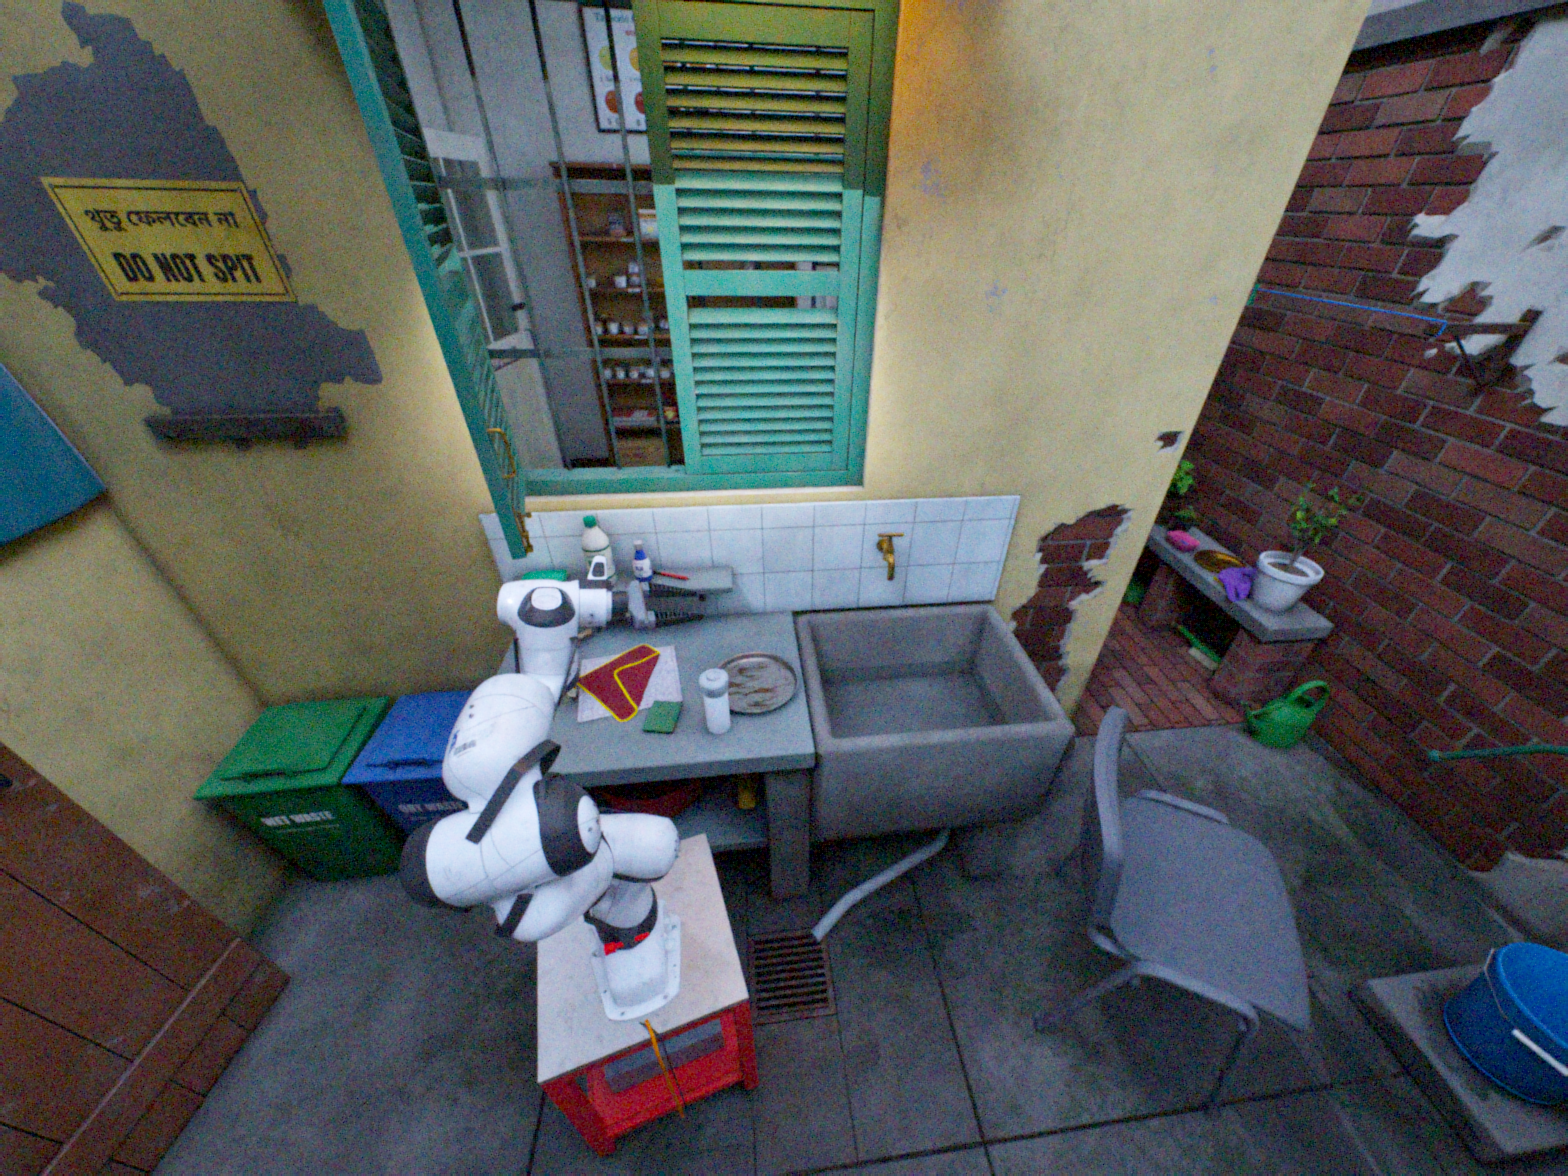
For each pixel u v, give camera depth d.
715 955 1.168
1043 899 1.856
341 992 1.603
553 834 0.647
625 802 1.583
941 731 1.429
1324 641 2.407
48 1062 1.111
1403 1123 1.417
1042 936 1.762
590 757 1.342
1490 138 1.789
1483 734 1.903
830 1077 1.470
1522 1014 1.303
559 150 1.183
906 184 1.217
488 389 1.226
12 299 1.149
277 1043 1.505
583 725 1.422
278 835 1.668
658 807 1.641
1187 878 1.423
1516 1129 1.334
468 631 1.746
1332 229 2.279
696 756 1.351
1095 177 1.251
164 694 1.512
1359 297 2.200
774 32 1.081
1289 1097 1.454
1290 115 1.227
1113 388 1.540
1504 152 1.759
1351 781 2.265
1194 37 1.133
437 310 0.917
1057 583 1.927
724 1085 1.349
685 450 1.531
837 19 1.081
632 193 1.240
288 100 1.032
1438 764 2.034
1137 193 1.278
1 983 1.042
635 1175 1.316
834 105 1.159
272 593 1.594
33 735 1.232
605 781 1.339
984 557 1.799
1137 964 1.258
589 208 3.583
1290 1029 1.185
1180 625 2.969
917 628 1.869
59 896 1.116
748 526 1.633
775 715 1.462
